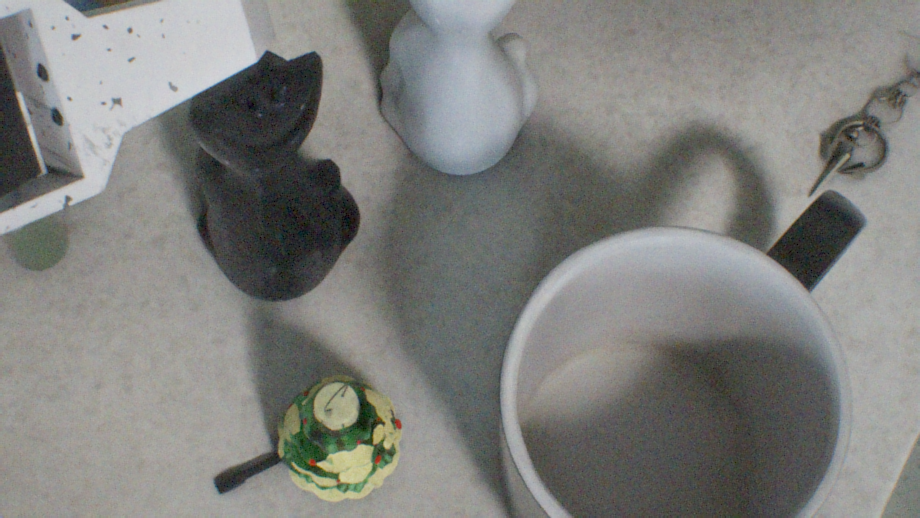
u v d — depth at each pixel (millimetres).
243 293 552
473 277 556
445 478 536
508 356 453
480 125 535
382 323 550
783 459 496
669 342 537
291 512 531
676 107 577
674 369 542
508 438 447
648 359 542
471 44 506
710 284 487
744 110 577
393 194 564
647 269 484
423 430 540
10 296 549
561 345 520
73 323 547
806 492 450
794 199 568
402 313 552
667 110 576
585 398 538
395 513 532
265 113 458
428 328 550
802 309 462
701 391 540
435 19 478
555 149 571
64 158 354
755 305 482
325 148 568
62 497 530
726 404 539
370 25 582
